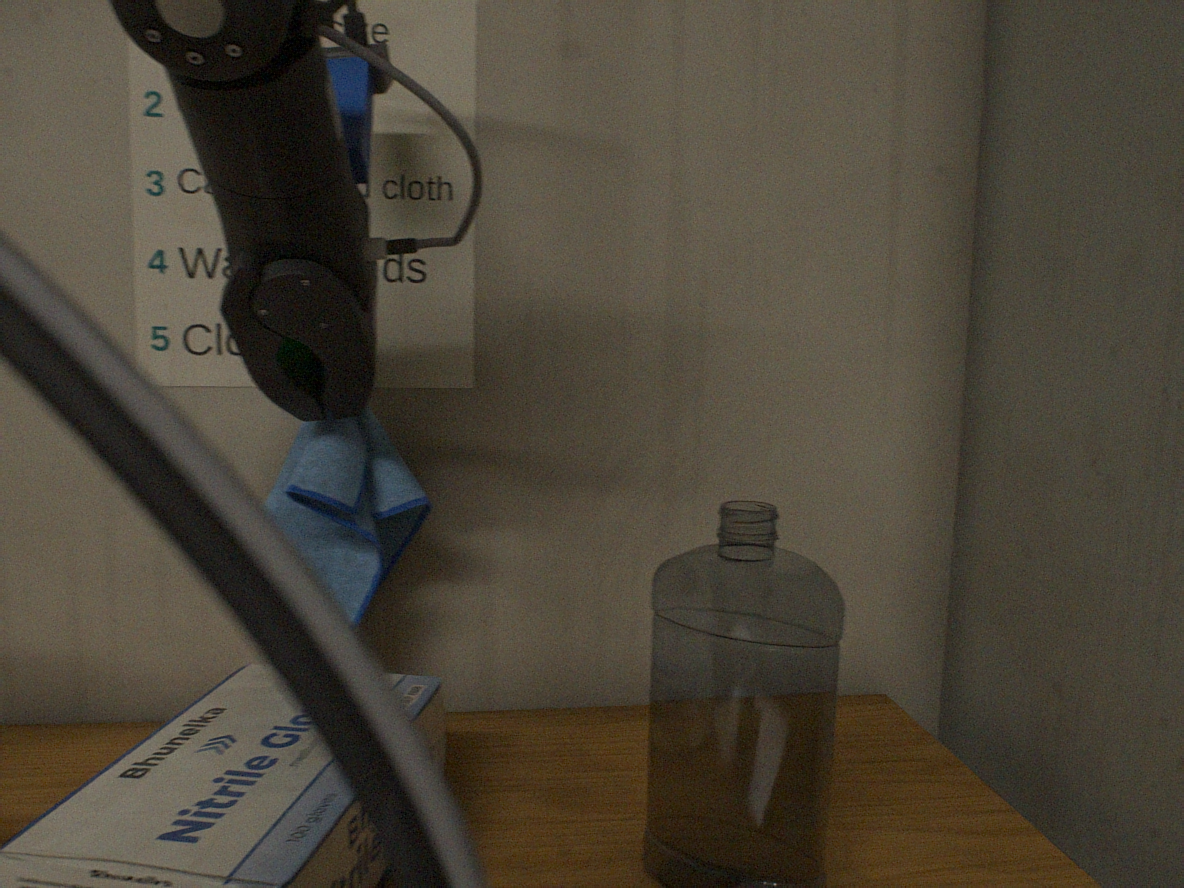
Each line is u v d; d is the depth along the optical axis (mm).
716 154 650
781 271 668
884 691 724
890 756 615
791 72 650
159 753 454
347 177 455
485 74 621
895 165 669
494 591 669
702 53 640
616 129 638
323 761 451
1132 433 523
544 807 545
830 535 700
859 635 715
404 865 115
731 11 638
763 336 672
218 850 374
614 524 675
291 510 582
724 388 673
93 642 634
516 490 662
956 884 475
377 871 452
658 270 655
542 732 642
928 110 667
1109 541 542
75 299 604
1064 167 581
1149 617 510
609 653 688
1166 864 494
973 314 687
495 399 651
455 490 656
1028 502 620
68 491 619
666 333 662
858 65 656
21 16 576
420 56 613
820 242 669
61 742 605
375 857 448
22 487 614
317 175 433
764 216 661
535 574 672
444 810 117
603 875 480
